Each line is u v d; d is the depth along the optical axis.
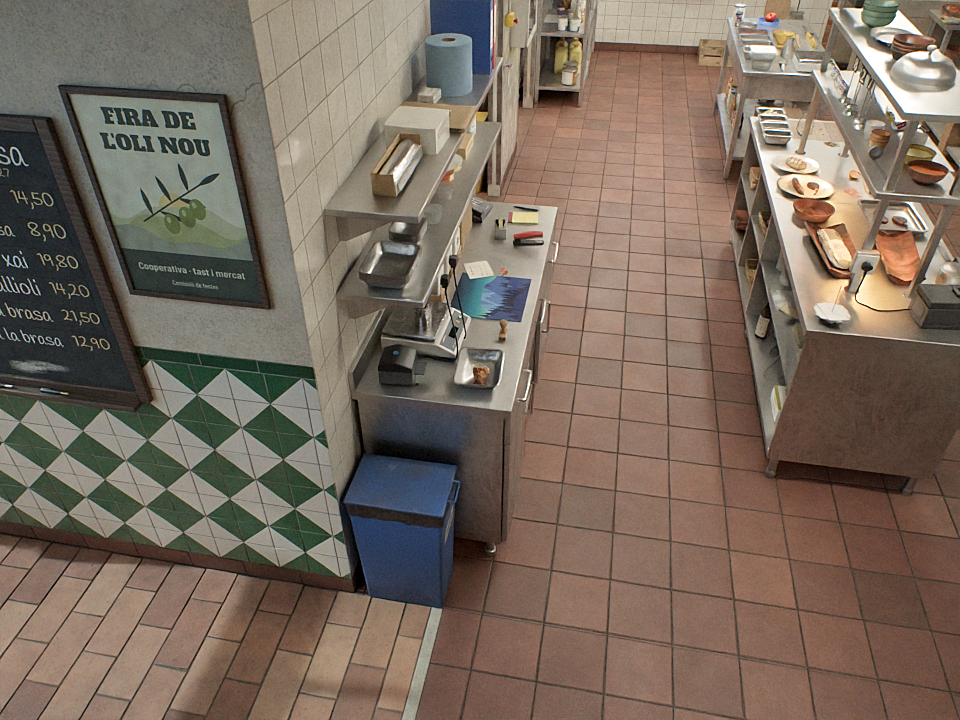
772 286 3.906
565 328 4.551
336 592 3.103
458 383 2.695
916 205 3.846
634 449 3.736
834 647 2.886
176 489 2.892
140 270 2.228
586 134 6.968
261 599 3.082
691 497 3.486
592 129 7.071
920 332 2.984
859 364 3.078
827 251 3.396
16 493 3.133
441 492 2.713
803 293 3.213
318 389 2.411
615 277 5.002
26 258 2.281
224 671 2.832
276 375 2.404
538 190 6.055
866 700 2.721
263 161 1.932
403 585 2.975
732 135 5.962
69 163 2.055
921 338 2.952
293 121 1.996
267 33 1.795
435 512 2.640
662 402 4.011
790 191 3.948
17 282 2.352
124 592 3.111
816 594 3.072
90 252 2.202
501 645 2.906
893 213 3.777
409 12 2.936
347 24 2.302
